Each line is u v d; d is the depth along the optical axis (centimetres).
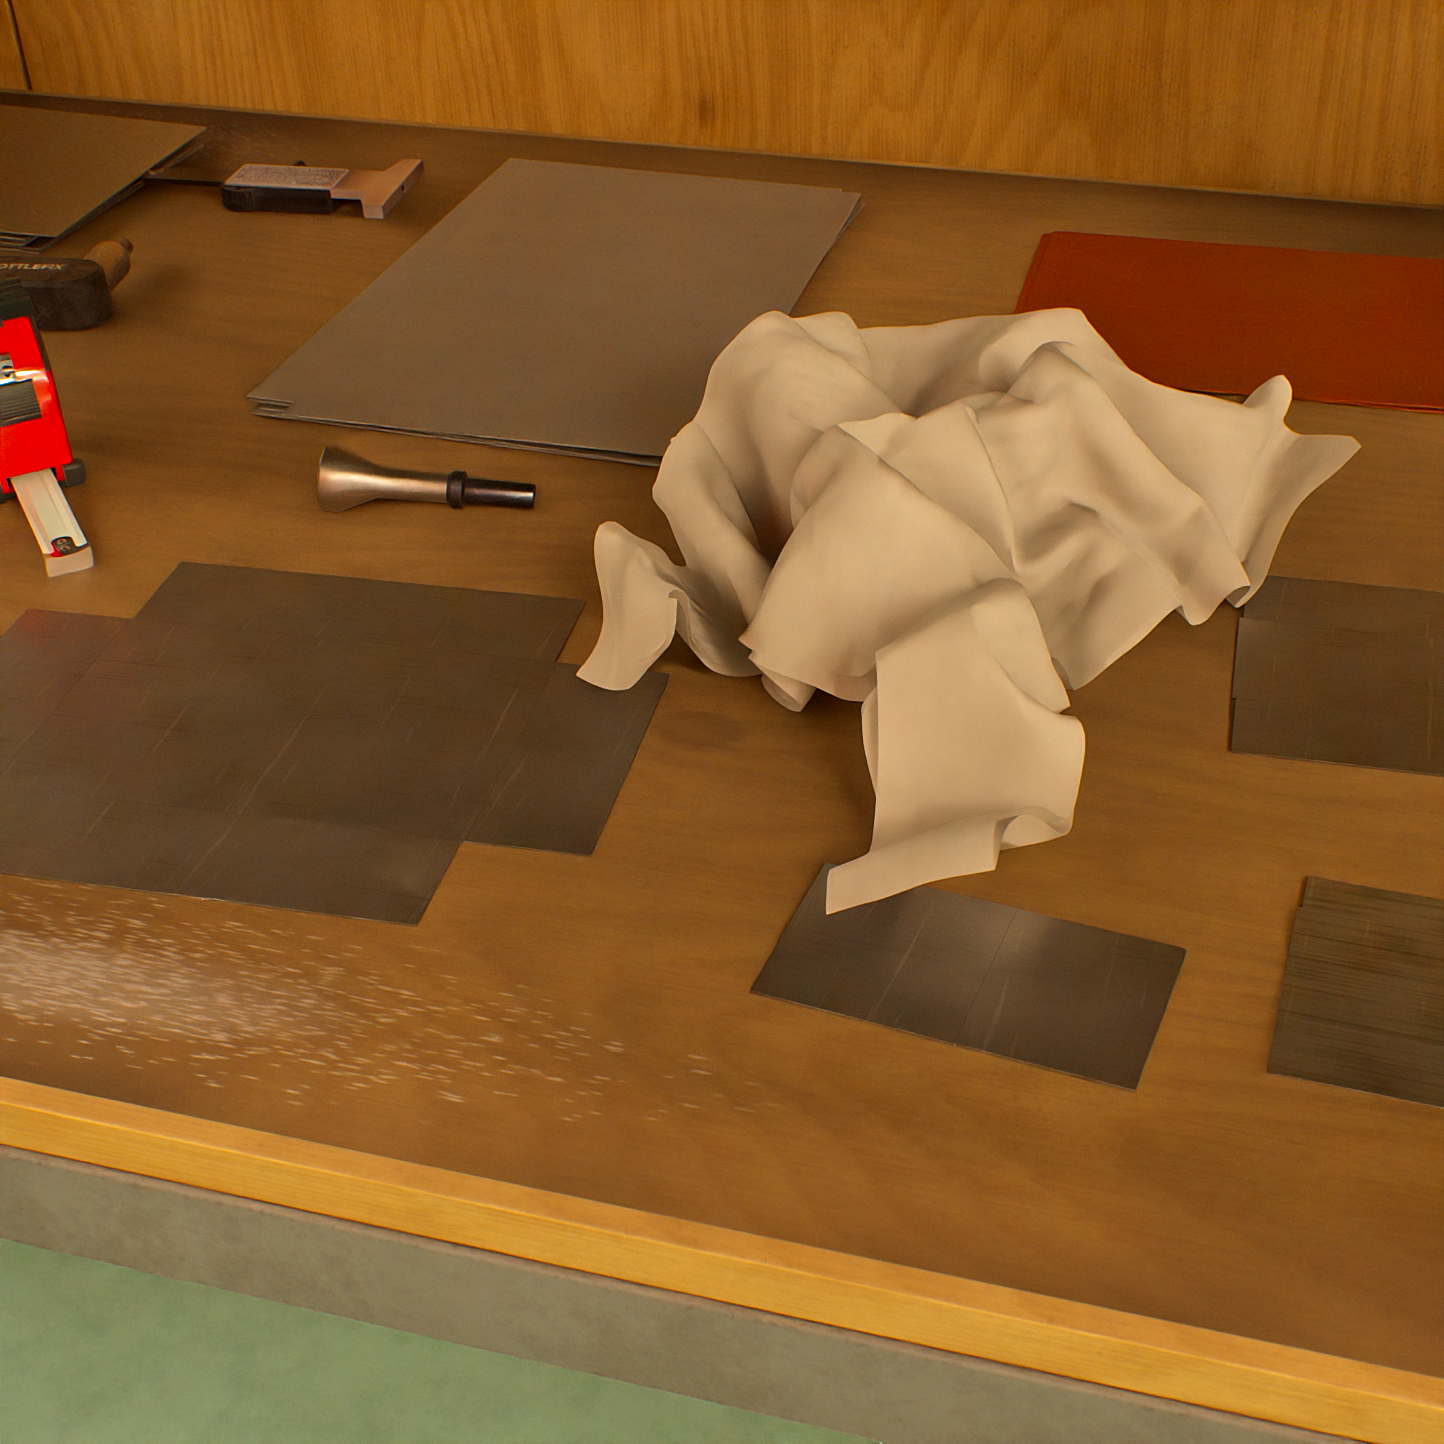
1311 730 68.6
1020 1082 56.3
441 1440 71.0
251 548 79.9
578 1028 58.4
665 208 103.9
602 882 63.5
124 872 64.3
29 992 60.1
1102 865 63.5
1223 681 71.2
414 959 60.9
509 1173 54.2
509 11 114.0
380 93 119.0
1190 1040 57.5
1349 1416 48.8
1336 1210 52.5
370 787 67.5
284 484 83.8
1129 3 104.6
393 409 87.2
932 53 108.8
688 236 101.0
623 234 101.4
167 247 103.3
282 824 66.0
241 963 61.0
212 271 100.8
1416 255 98.8
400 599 76.5
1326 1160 53.9
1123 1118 55.2
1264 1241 51.7
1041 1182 53.5
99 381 91.6
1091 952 60.2
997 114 109.7
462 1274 55.0
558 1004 59.2
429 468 84.6
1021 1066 56.8
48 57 123.7
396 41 116.9
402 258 100.1
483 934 61.7
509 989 59.8
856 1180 53.7
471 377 89.4
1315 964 59.6
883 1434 53.9
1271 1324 49.7
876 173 108.6
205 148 114.1
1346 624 73.6
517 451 85.5
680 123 115.0
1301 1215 52.4
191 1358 74.0
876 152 112.8
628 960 60.6
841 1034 58.0
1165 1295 50.5
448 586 77.3
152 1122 56.0
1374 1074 56.1
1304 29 103.0
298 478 84.2
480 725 70.1
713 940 61.2
